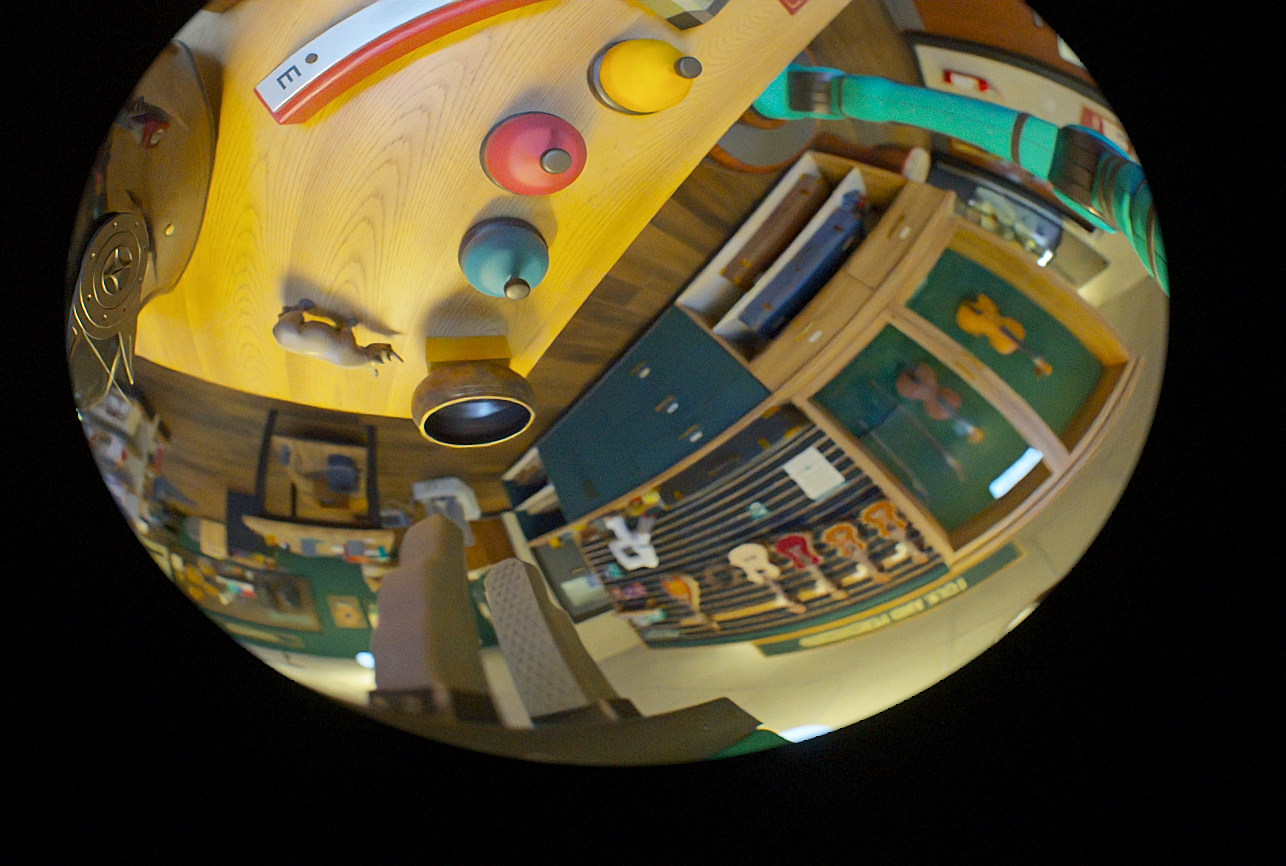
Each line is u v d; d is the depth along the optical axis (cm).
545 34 14.6
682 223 137.2
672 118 23.7
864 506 92.9
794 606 77.8
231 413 84.5
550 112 19.7
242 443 97.0
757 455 104.0
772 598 92.9
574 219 27.5
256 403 92.3
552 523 214.3
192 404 64.3
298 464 97.3
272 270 16.8
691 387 135.2
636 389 158.0
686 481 121.7
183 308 11.7
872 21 73.3
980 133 15.8
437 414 29.0
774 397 106.1
